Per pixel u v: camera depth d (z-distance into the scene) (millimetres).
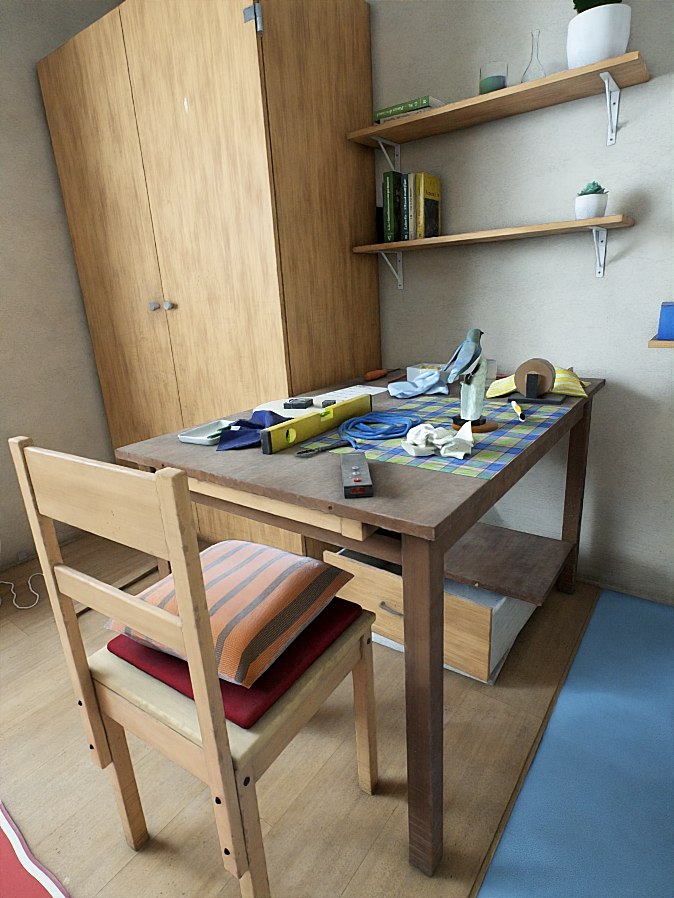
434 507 746
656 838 998
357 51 1718
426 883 941
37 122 2061
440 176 1756
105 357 2283
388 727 1280
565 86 1358
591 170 1492
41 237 2128
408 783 914
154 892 954
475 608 1342
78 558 2239
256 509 985
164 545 610
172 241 1802
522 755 1182
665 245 1436
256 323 1666
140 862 1006
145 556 2220
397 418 1237
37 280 2137
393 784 1132
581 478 1638
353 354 1931
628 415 1610
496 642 1399
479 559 1583
